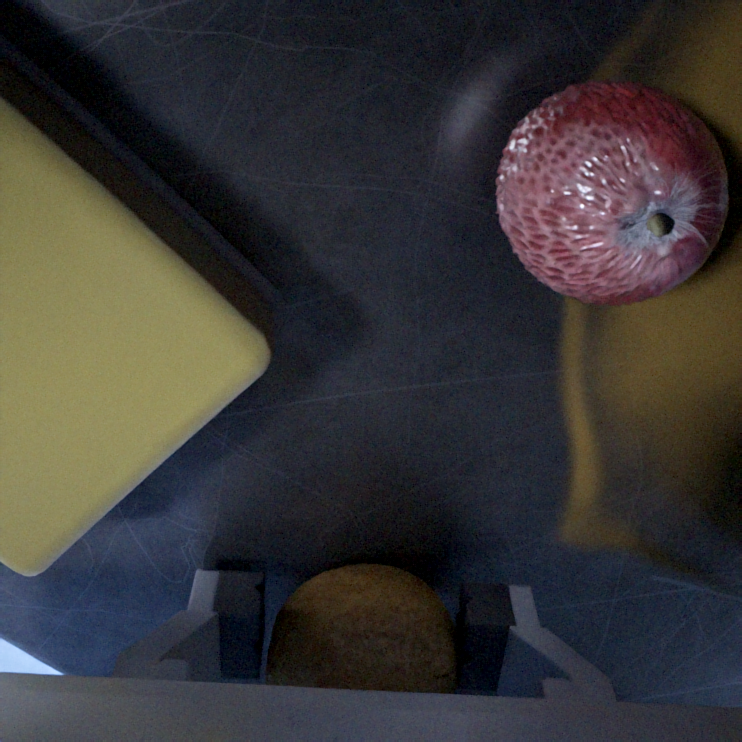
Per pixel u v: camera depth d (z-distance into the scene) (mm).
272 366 183
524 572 216
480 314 176
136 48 144
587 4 137
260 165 158
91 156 136
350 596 194
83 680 166
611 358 181
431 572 216
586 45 142
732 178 154
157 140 155
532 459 197
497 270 170
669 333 175
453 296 174
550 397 187
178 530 208
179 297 142
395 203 162
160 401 154
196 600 197
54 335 146
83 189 132
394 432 193
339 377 185
